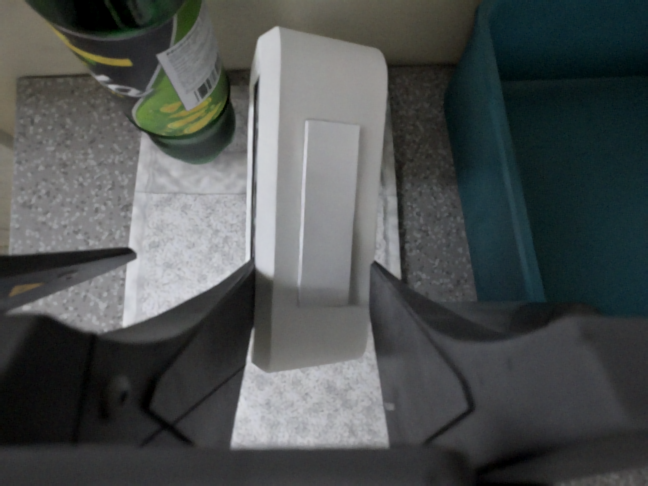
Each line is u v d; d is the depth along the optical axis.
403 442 0.100
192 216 0.273
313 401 0.258
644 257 0.306
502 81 0.317
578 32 0.271
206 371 0.086
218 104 0.212
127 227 0.271
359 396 0.262
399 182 0.299
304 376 0.261
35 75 0.287
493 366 0.053
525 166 0.310
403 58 0.314
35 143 0.275
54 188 0.270
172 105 0.184
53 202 0.269
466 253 0.294
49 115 0.280
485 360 0.056
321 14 0.255
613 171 0.318
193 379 0.078
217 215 0.275
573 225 0.304
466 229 0.289
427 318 0.088
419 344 0.084
